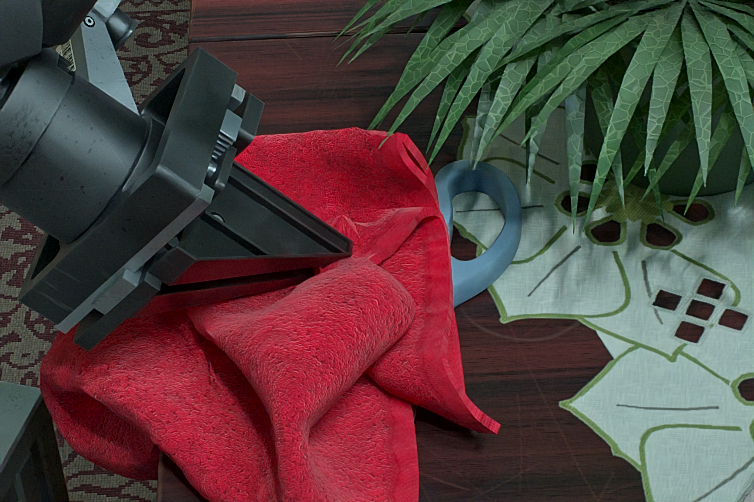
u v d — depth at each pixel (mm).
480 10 748
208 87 662
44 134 637
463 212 803
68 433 754
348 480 666
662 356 732
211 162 661
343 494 656
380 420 692
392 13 786
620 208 802
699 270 770
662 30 695
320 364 655
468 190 812
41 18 613
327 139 749
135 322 733
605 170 676
